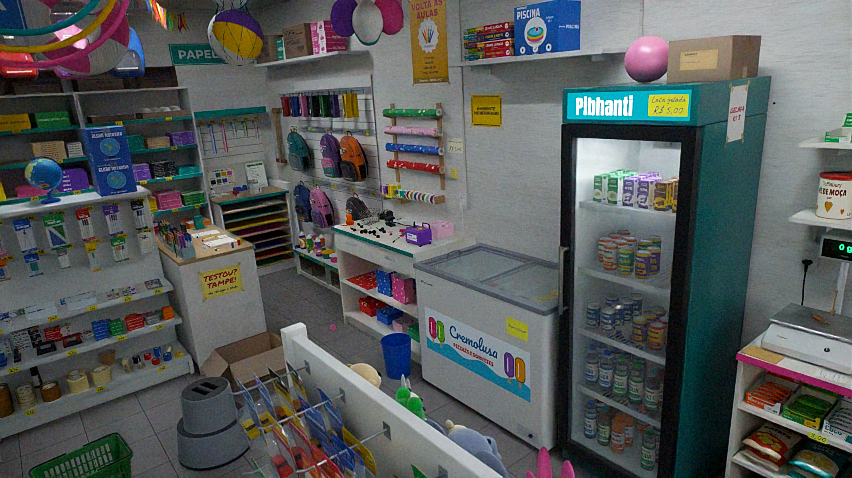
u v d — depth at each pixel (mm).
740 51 2055
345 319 4783
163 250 4139
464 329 3253
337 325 4774
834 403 2113
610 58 2855
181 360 4035
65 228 3621
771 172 2388
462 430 1139
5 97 4605
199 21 5800
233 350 4024
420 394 3639
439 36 3858
